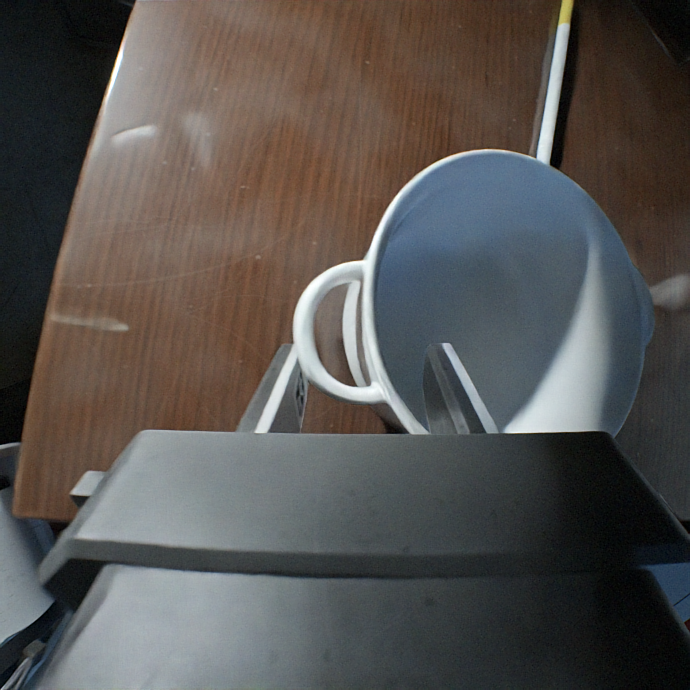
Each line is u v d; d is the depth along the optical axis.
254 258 0.167
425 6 0.207
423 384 0.125
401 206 0.112
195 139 0.163
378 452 0.057
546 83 0.229
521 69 0.224
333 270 0.110
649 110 0.259
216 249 0.162
